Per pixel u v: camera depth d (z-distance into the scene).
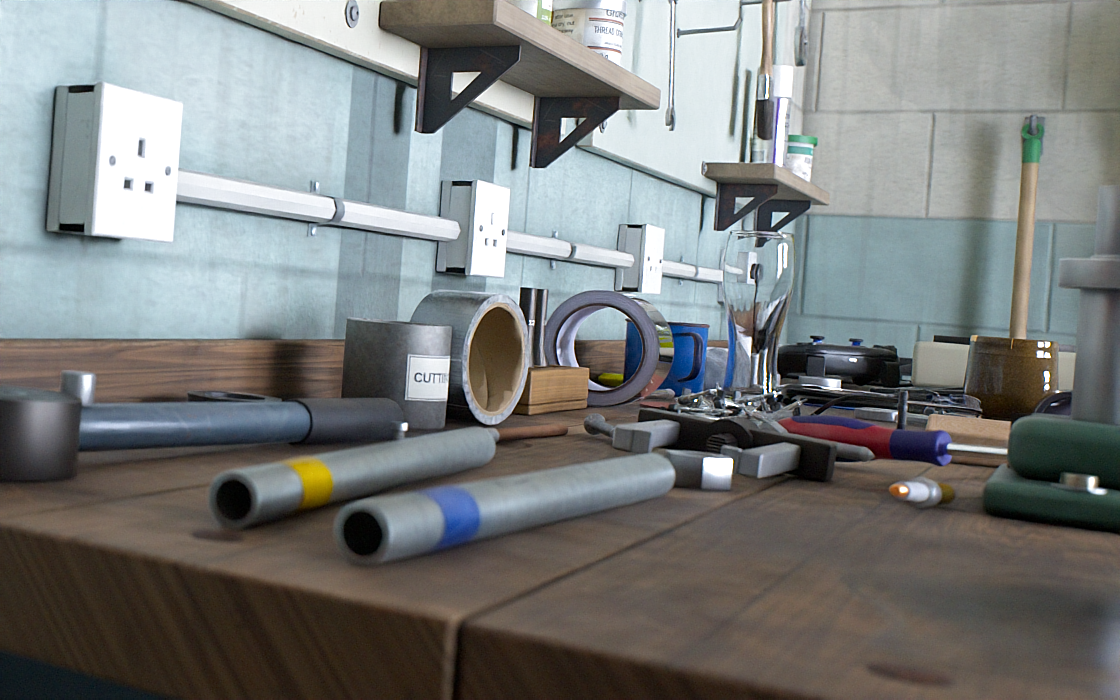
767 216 2.372
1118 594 0.527
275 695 0.438
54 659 0.488
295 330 1.086
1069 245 2.545
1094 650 0.425
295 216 1.040
